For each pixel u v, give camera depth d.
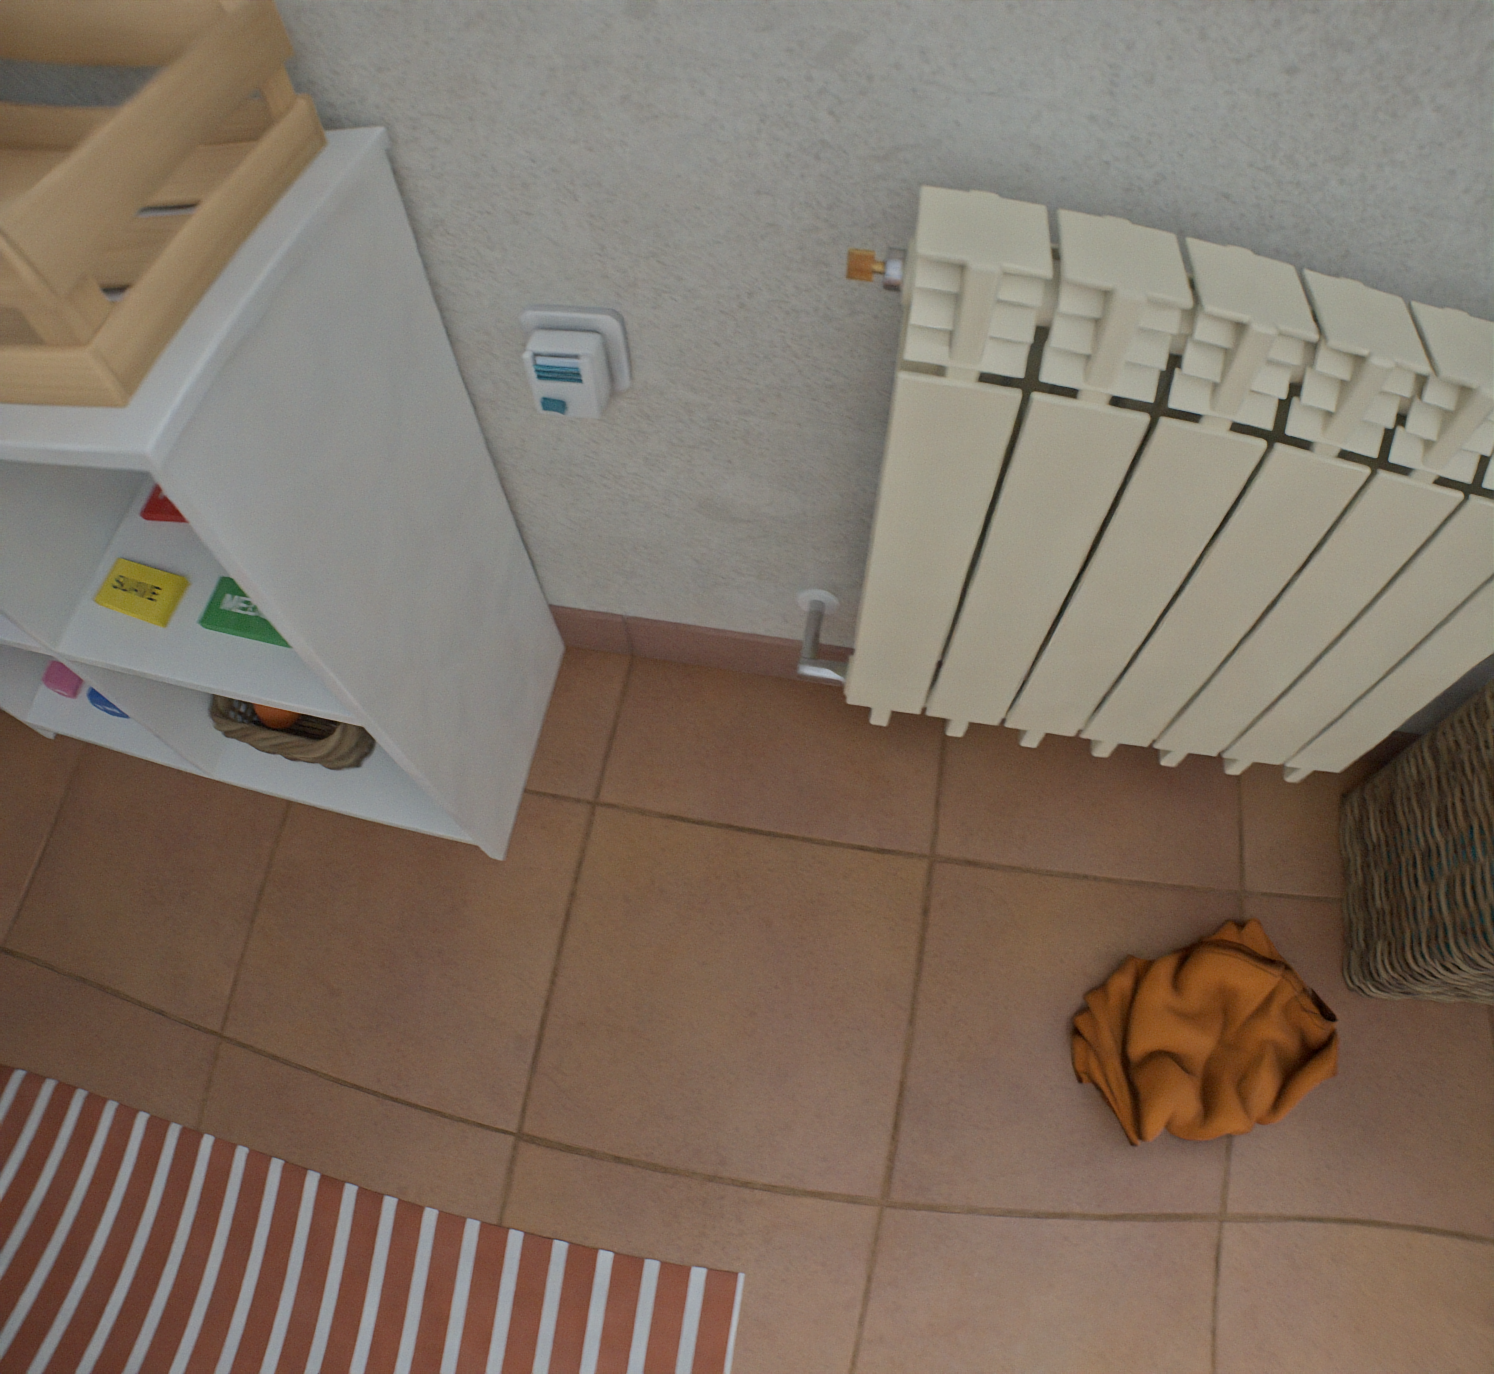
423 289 0.638
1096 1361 0.751
